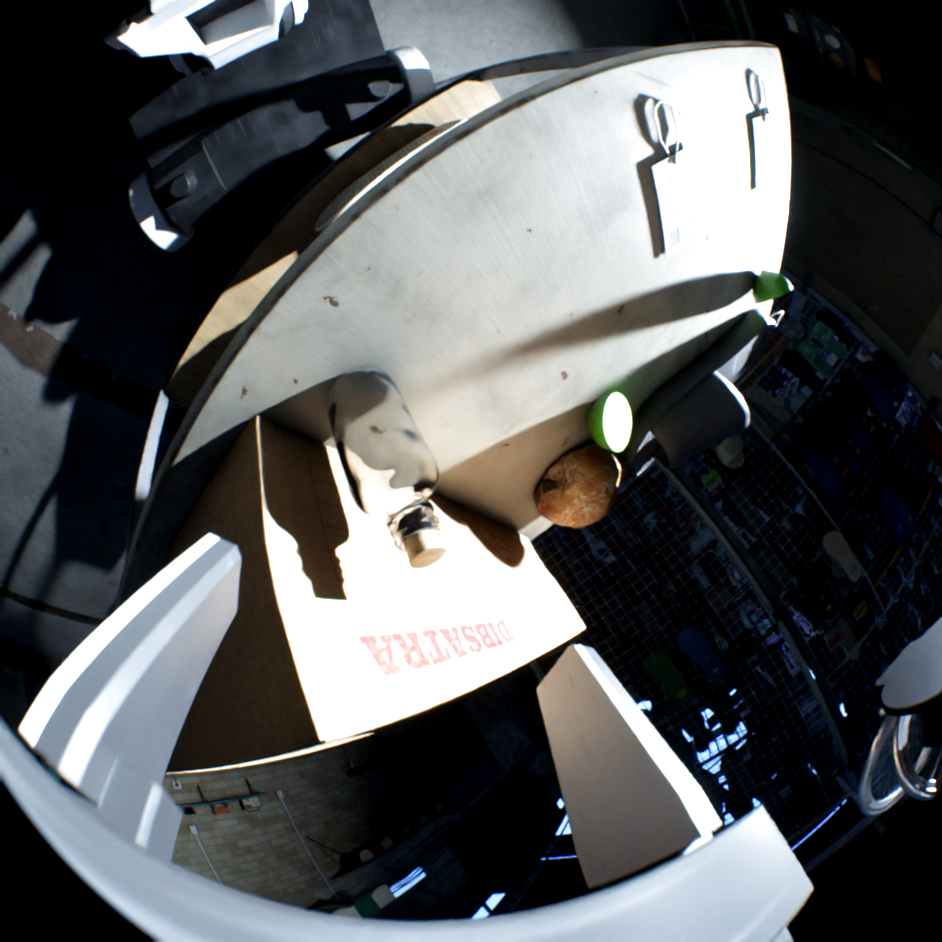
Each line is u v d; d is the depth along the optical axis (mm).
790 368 1278
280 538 118
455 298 162
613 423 283
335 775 2927
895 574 741
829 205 734
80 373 475
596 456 328
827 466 1001
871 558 2200
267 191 509
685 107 102
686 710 1132
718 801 835
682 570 1377
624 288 206
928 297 419
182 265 513
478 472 293
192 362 498
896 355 838
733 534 1282
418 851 2649
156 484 149
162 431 761
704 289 243
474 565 250
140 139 183
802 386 2954
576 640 1592
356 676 101
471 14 307
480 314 176
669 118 109
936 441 615
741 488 1368
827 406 1161
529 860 3087
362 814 2694
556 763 65
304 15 156
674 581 1386
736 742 945
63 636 901
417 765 3408
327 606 115
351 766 3144
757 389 1430
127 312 489
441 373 195
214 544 57
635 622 1412
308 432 179
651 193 151
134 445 722
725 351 313
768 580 1143
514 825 3644
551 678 83
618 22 336
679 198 157
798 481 1282
